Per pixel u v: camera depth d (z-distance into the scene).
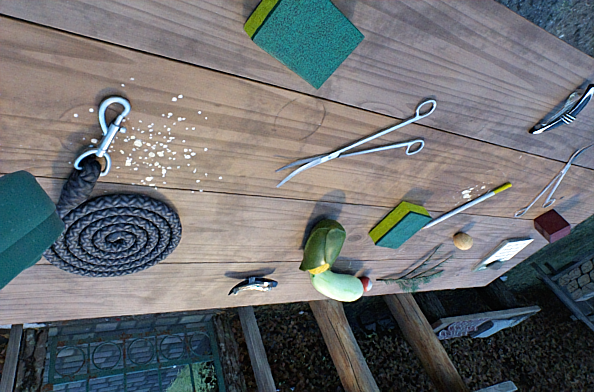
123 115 0.369
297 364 2.668
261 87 0.403
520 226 0.943
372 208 0.660
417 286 1.055
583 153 0.743
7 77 0.318
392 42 0.409
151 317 2.365
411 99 0.485
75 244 0.476
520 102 0.559
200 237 0.572
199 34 0.340
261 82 0.402
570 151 0.721
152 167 0.441
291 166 0.513
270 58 0.380
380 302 3.491
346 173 0.561
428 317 3.077
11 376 1.706
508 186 0.736
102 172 0.404
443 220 0.784
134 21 0.315
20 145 0.369
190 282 0.664
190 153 0.442
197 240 0.576
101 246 0.492
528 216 0.909
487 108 0.546
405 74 0.449
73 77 0.335
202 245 0.590
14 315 0.580
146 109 0.381
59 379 1.958
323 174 0.547
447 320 2.928
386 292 1.014
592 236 3.903
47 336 2.062
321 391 2.636
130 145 0.408
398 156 0.569
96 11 0.301
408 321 2.595
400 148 0.555
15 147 0.369
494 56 0.471
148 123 0.394
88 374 2.028
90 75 0.338
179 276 0.638
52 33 0.303
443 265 0.990
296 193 0.561
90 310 0.635
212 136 0.433
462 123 0.555
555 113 0.608
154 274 0.611
